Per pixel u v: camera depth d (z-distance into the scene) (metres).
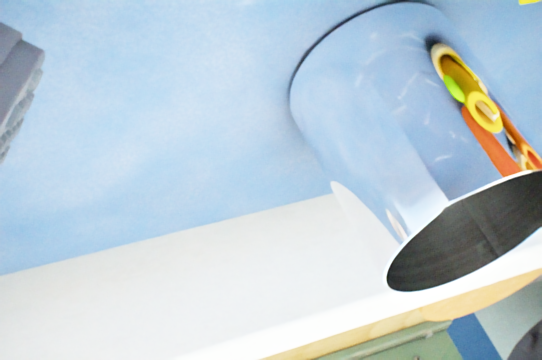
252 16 0.325
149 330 0.434
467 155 0.305
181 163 0.389
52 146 0.340
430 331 0.929
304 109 0.360
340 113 0.338
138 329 0.433
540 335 0.125
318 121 0.350
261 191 0.441
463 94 0.321
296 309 0.459
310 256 0.483
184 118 0.361
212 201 0.429
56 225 0.388
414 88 0.323
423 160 0.306
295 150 0.421
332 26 0.351
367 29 0.342
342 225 0.501
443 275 0.372
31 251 0.397
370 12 0.347
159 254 0.464
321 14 0.342
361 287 0.476
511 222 0.371
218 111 0.367
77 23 0.291
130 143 0.360
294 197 0.461
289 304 0.460
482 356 3.048
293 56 0.357
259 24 0.331
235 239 0.480
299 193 0.460
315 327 0.470
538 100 0.487
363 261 0.488
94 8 0.289
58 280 0.442
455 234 0.382
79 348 0.420
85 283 0.444
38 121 0.324
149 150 0.370
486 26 0.400
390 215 0.315
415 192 0.307
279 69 0.360
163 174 0.390
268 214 0.496
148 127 0.356
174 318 0.441
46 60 0.299
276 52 0.350
